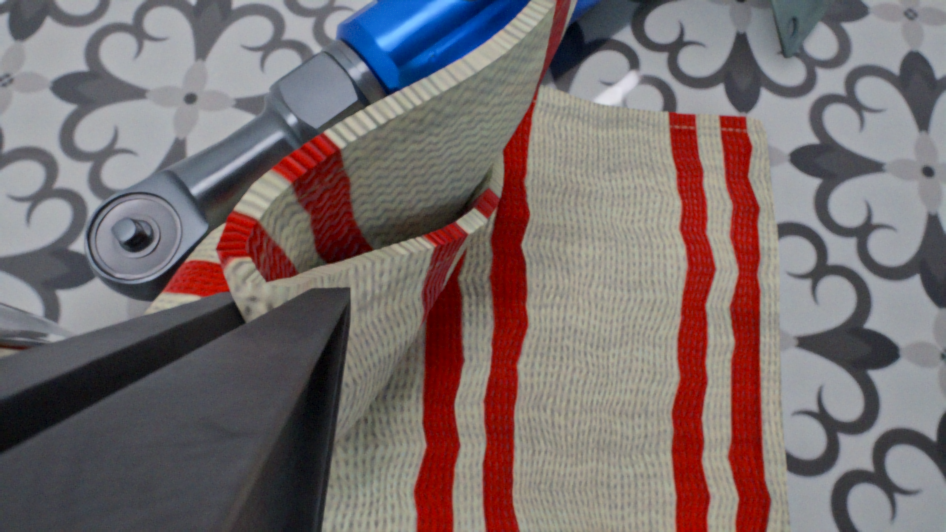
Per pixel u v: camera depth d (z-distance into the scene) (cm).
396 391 15.9
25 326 15.0
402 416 15.8
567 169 19.7
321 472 7.5
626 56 22.3
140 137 21.0
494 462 16.7
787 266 20.4
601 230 18.9
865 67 22.5
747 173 20.7
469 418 16.5
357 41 17.5
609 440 18.1
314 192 9.6
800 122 21.8
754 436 18.5
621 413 18.2
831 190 21.2
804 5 21.7
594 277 18.3
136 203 17.2
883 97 22.2
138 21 22.2
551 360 17.6
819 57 22.6
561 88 21.9
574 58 22.3
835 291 20.2
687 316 18.9
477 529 15.8
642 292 18.6
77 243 19.9
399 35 17.2
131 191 17.2
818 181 21.2
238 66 21.8
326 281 10.1
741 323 19.3
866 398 19.3
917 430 19.1
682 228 19.4
